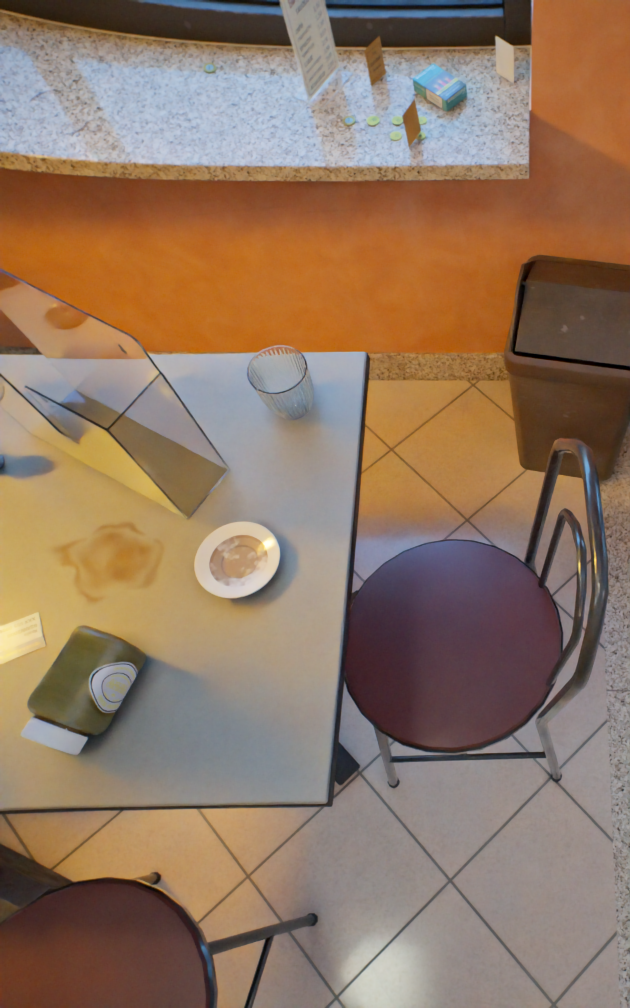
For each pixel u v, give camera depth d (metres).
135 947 1.106
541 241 1.644
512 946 1.499
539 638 1.272
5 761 0.941
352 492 1.080
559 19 1.247
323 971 1.494
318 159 1.345
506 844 1.575
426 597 1.310
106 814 1.632
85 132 1.383
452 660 1.261
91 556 1.052
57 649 0.998
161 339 1.974
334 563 1.034
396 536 1.880
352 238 1.651
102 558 1.050
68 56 1.454
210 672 0.977
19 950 1.114
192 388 1.165
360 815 1.610
